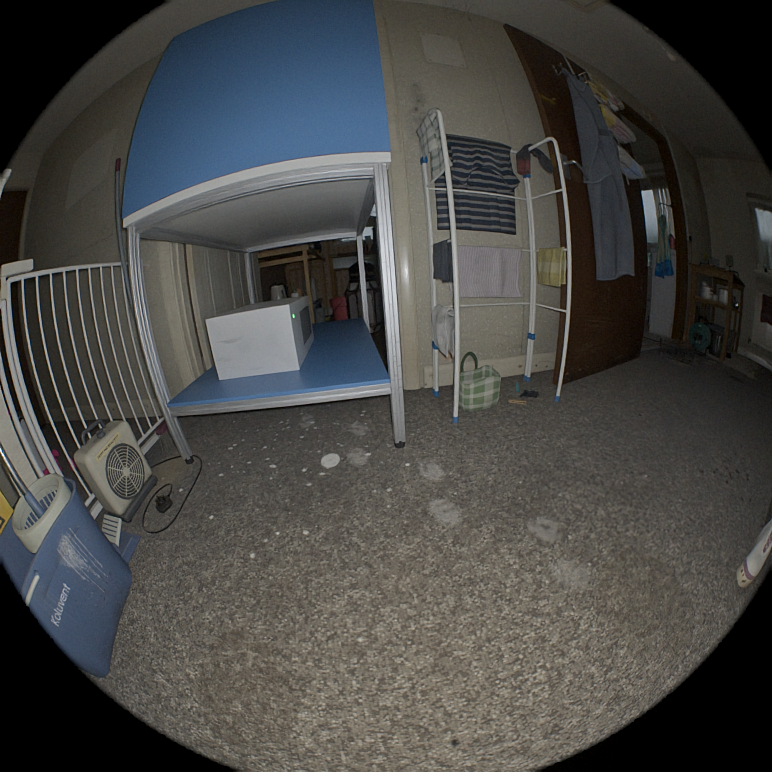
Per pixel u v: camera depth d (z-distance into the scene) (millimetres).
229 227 862
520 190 943
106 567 202
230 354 777
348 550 458
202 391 711
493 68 669
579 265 889
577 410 856
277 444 833
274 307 754
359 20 285
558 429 770
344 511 563
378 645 263
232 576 367
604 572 289
